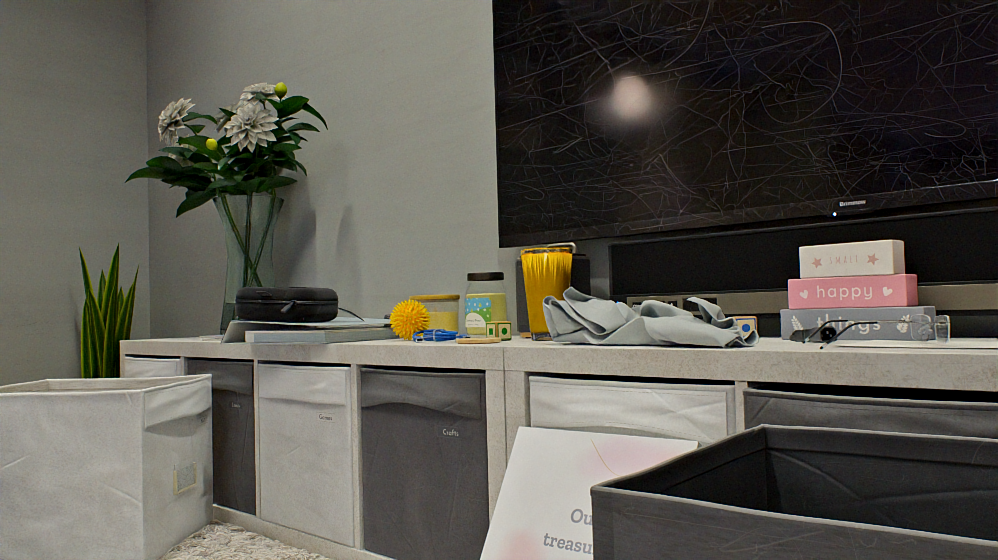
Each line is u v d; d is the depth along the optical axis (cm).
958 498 72.4
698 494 72.6
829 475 79.5
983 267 105.5
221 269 268.7
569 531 96.8
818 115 123.2
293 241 238.2
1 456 149.2
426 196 196.9
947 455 73.2
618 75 149.0
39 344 280.4
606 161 150.8
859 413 82.5
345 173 220.3
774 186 128.0
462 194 188.0
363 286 214.3
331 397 151.5
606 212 150.7
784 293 124.0
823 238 120.1
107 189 298.8
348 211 219.2
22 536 148.4
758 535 51.0
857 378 85.7
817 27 123.4
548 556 96.6
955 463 72.9
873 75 117.6
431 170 195.6
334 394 151.1
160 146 302.1
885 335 107.5
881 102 116.8
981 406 75.6
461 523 128.4
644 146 145.0
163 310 299.5
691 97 138.4
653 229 143.4
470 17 186.5
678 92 140.2
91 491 148.3
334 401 150.9
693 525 53.8
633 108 146.7
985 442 71.4
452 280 190.2
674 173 140.6
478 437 125.9
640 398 103.9
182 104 219.1
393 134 205.9
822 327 101.3
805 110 124.6
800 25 125.2
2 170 274.6
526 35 164.9
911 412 79.3
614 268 146.4
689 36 138.7
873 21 117.7
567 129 157.3
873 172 117.5
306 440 157.9
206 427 177.0
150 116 308.5
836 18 121.4
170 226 295.8
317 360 156.2
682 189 139.5
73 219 290.0
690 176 138.5
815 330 107.1
